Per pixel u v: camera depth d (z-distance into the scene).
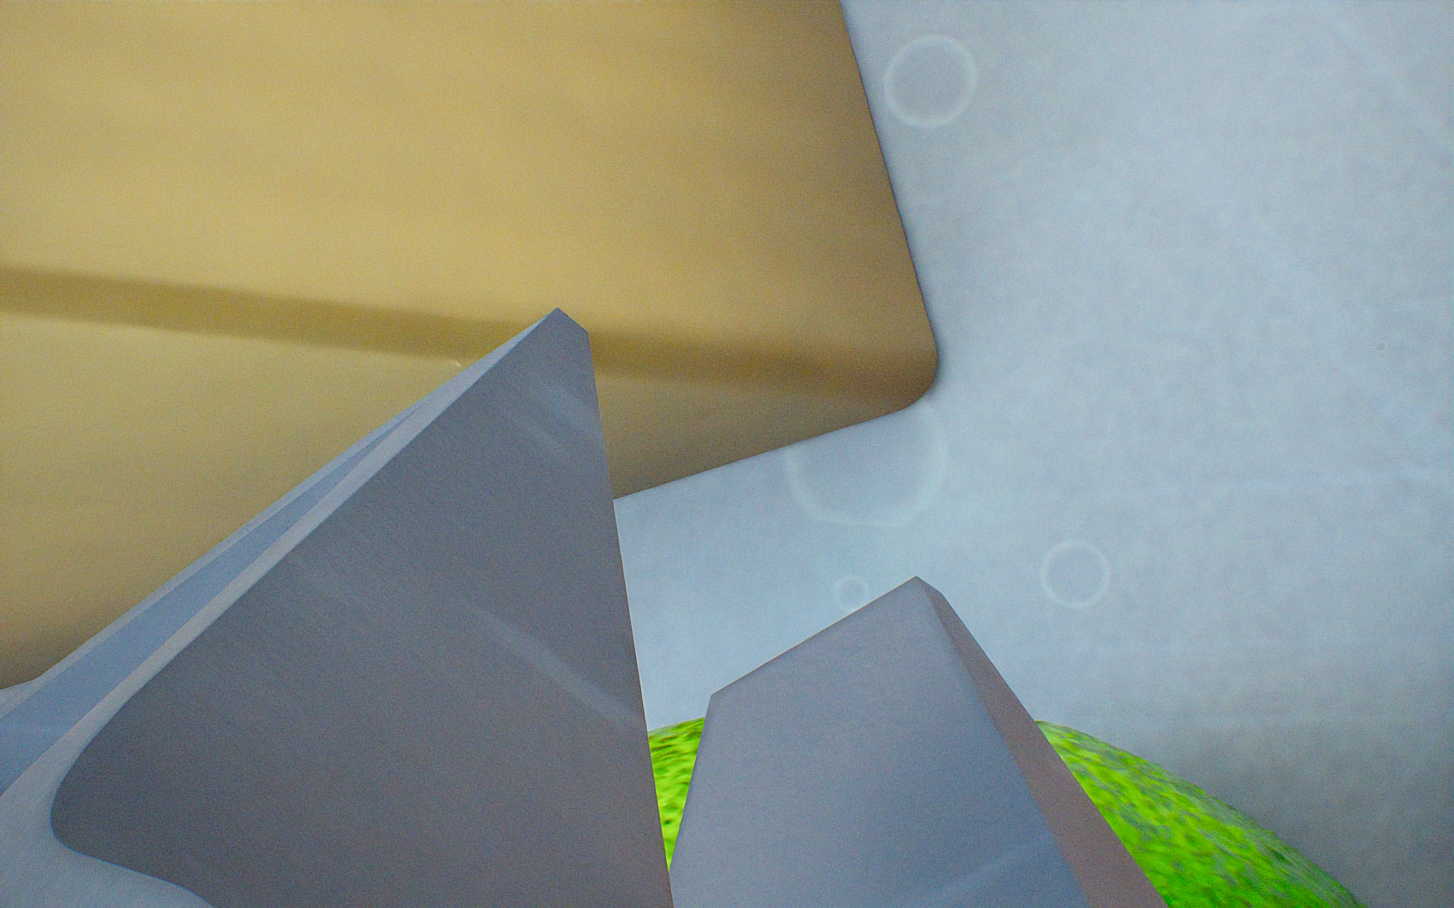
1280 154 0.226
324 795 0.072
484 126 0.201
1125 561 0.231
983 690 0.121
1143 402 0.231
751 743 0.127
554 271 0.202
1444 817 0.218
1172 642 0.229
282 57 0.187
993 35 0.238
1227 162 0.228
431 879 0.073
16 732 0.098
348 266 0.186
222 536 0.236
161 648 0.078
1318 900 0.184
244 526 0.115
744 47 0.230
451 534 0.091
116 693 0.073
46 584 0.241
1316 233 0.224
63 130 0.170
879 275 0.234
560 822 0.082
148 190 0.174
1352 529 0.222
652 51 0.220
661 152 0.216
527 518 0.097
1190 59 0.230
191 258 0.175
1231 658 0.226
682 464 0.243
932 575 0.239
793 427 0.237
